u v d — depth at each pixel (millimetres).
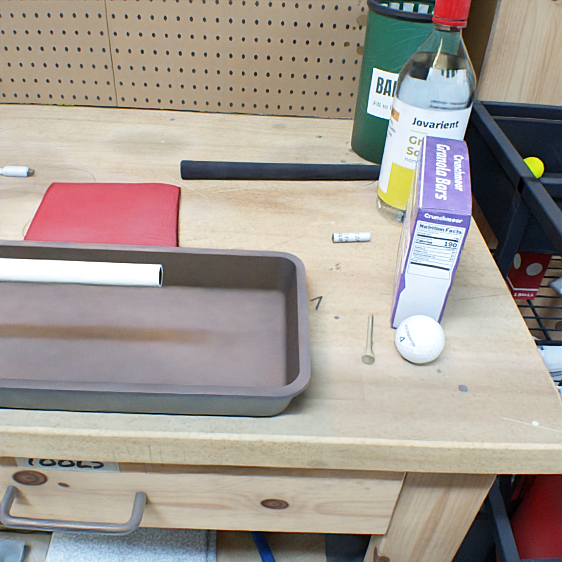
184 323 521
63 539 1040
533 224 796
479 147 931
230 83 891
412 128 606
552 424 453
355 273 600
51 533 1065
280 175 745
